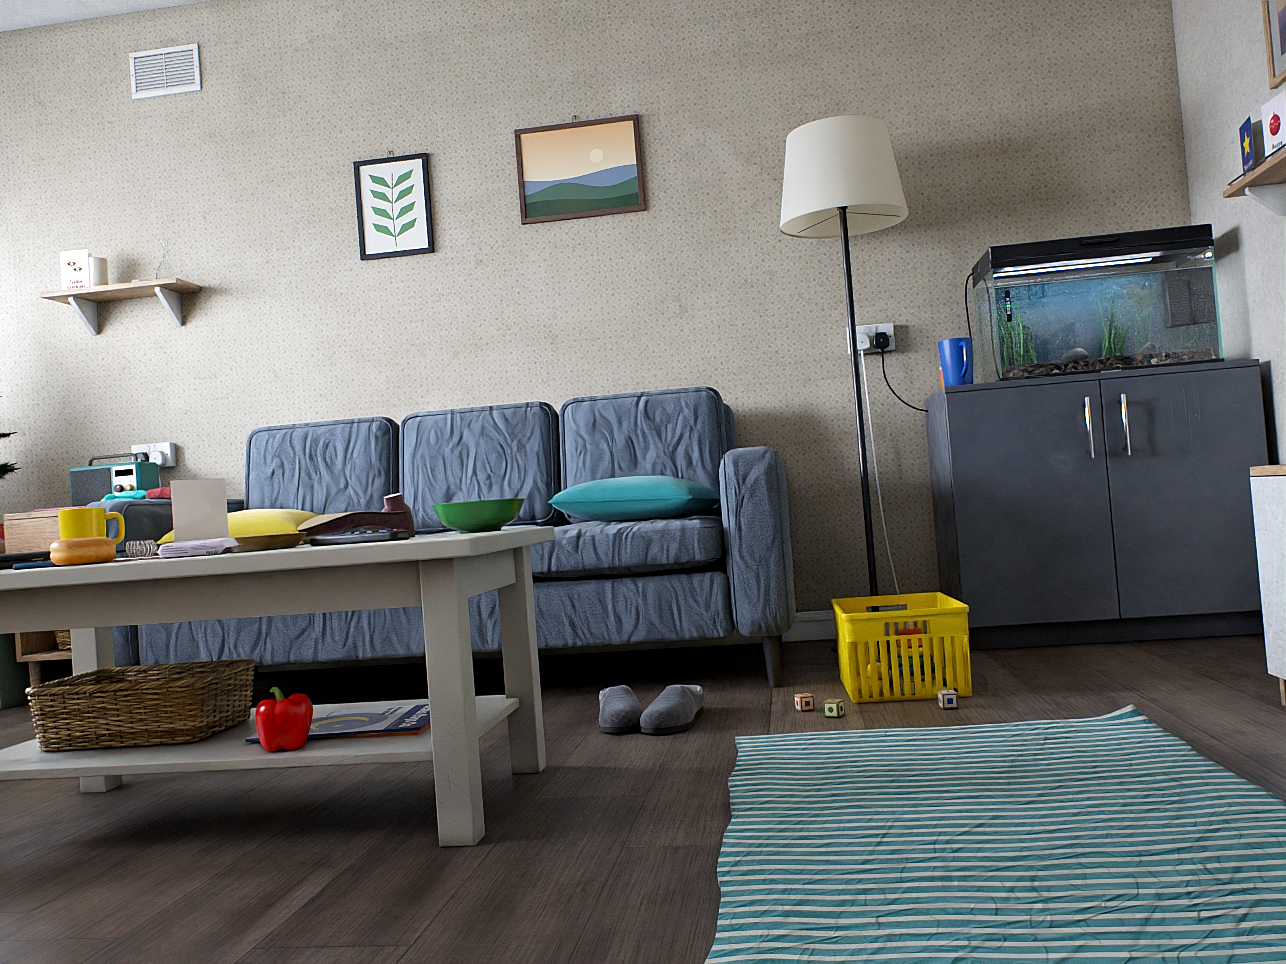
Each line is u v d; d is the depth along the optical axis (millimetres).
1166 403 2905
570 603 2703
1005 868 1297
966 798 1595
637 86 3578
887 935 1129
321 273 3720
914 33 3458
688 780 1848
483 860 1502
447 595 1581
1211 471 2887
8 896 1504
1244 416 2878
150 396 3800
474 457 3337
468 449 3344
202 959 1225
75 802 2032
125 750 1772
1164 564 2900
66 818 1916
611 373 3576
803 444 3487
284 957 1213
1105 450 2933
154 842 1719
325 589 1626
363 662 3663
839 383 3474
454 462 3342
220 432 3762
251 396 3748
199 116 3790
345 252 3709
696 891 1319
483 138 3648
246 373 3752
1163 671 2497
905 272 3451
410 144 3683
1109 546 2920
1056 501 2940
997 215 3415
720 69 3542
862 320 3467
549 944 1192
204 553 1665
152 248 3807
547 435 3340
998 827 1451
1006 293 3061
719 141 3539
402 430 3423
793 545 3487
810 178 3113
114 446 3816
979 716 2172
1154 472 2907
